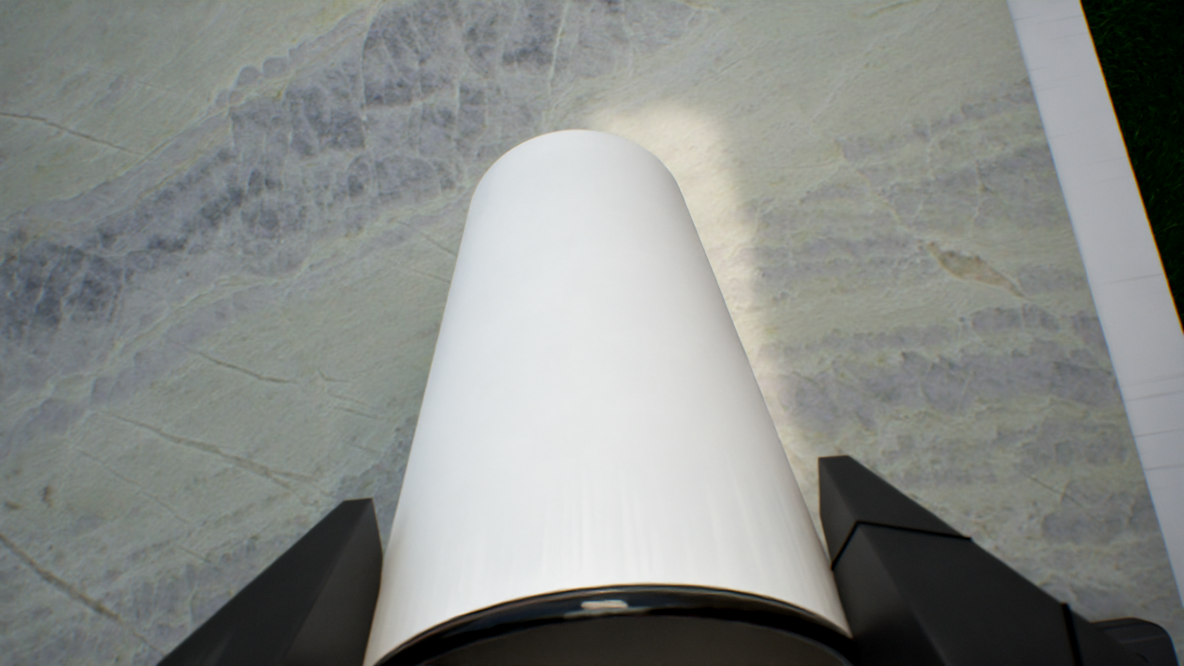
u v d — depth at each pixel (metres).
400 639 0.114
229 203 0.355
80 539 0.332
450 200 0.345
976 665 0.084
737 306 0.324
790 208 0.329
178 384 0.341
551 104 0.349
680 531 0.114
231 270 0.348
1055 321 0.310
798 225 0.328
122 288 0.352
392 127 0.354
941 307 0.316
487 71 0.355
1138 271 0.314
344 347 0.337
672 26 0.350
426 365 0.332
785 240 0.327
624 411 0.132
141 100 0.369
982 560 0.101
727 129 0.339
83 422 0.342
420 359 0.332
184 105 0.366
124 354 0.346
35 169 0.368
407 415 0.328
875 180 0.328
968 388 0.309
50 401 0.345
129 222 0.358
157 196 0.359
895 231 0.323
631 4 0.354
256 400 0.336
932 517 0.111
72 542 0.332
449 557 0.118
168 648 0.320
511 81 0.353
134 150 0.364
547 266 0.168
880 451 0.307
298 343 0.339
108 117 0.369
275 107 0.362
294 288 0.344
